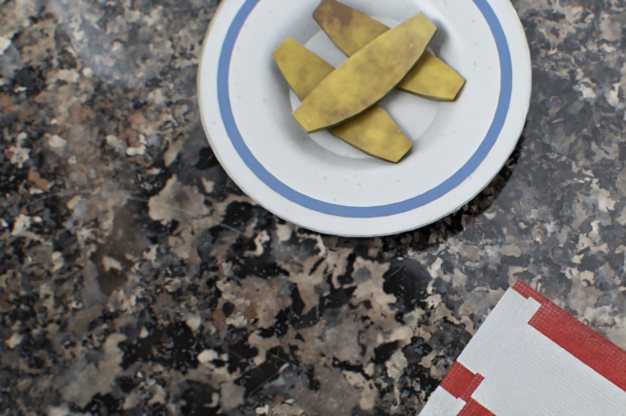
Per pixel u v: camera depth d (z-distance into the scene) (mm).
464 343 542
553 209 558
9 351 540
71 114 569
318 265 551
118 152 564
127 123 568
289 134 555
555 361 533
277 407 534
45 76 574
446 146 551
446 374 539
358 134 558
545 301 541
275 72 563
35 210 557
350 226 539
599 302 547
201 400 535
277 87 563
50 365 539
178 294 547
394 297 547
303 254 552
